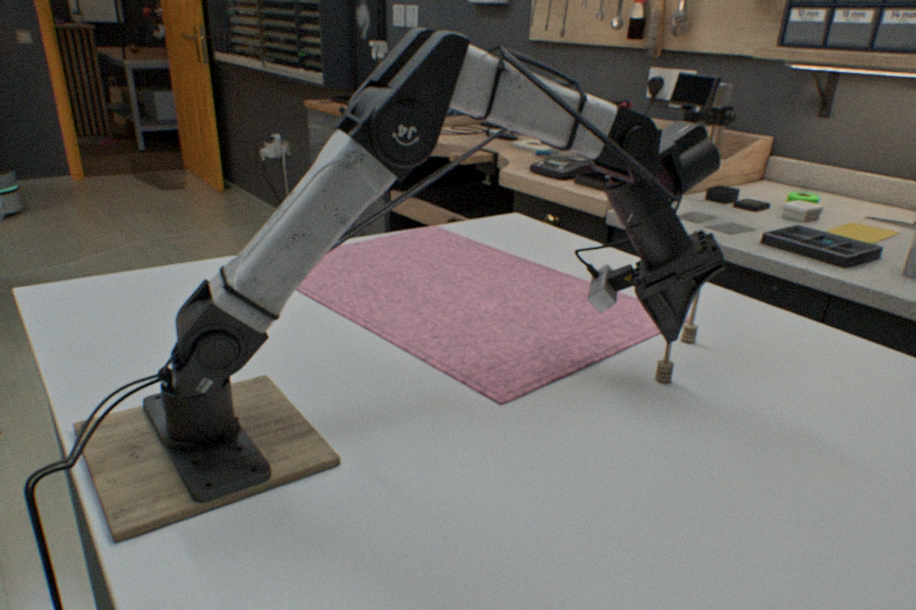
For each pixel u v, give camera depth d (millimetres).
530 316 1041
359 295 1096
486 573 570
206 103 4860
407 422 770
